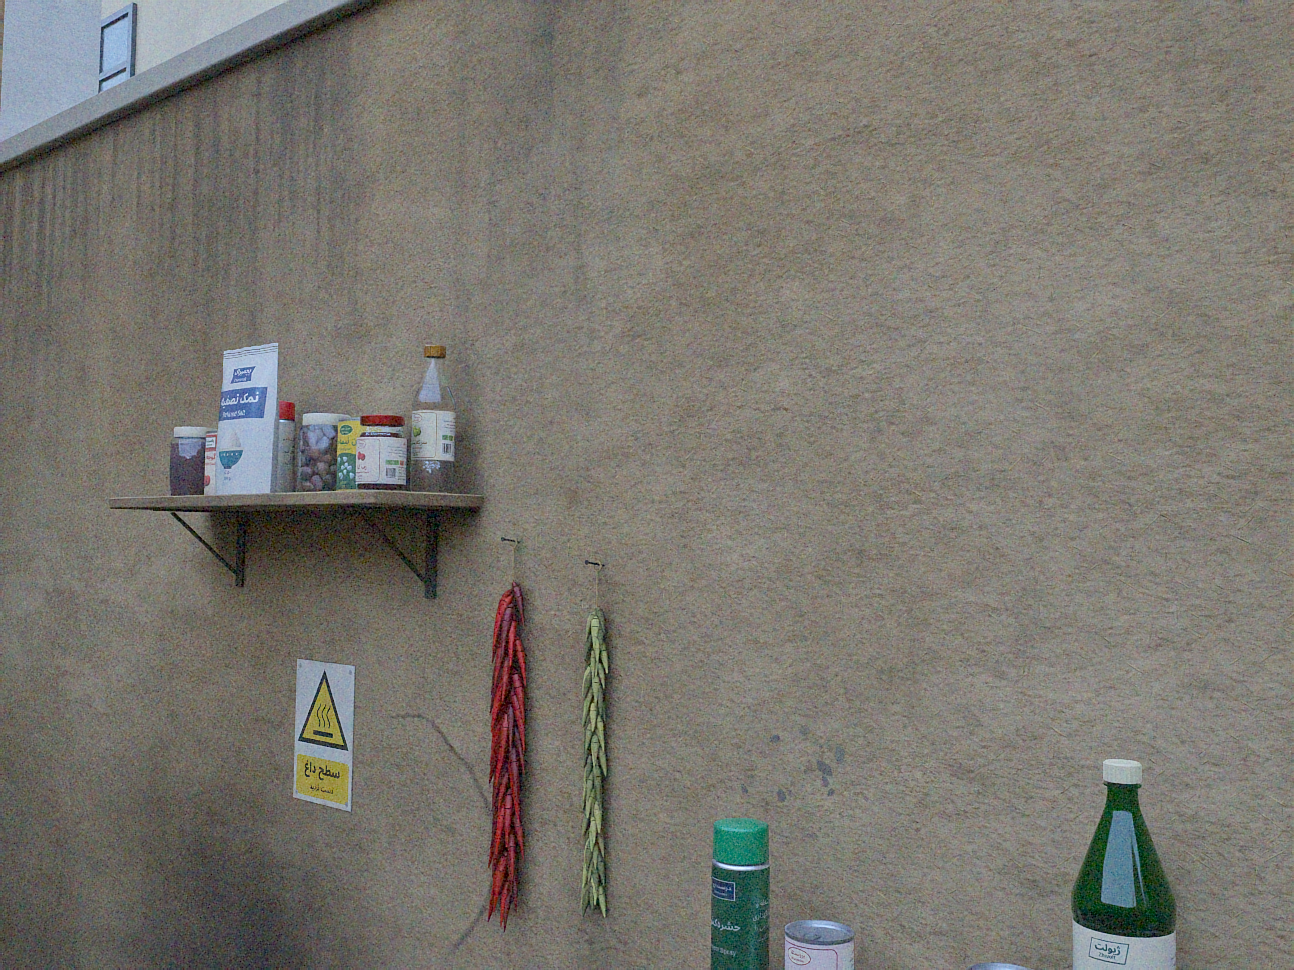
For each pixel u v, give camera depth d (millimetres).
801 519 1524
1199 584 1213
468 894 1890
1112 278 1284
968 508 1378
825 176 1525
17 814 2956
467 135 1981
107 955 2629
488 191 1940
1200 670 1208
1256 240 1194
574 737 1759
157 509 2234
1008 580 1343
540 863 1791
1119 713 1257
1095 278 1296
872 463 1461
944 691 1386
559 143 1840
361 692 2092
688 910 1609
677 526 1653
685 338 1660
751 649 1563
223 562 2330
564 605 1785
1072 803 1285
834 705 1479
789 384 1545
